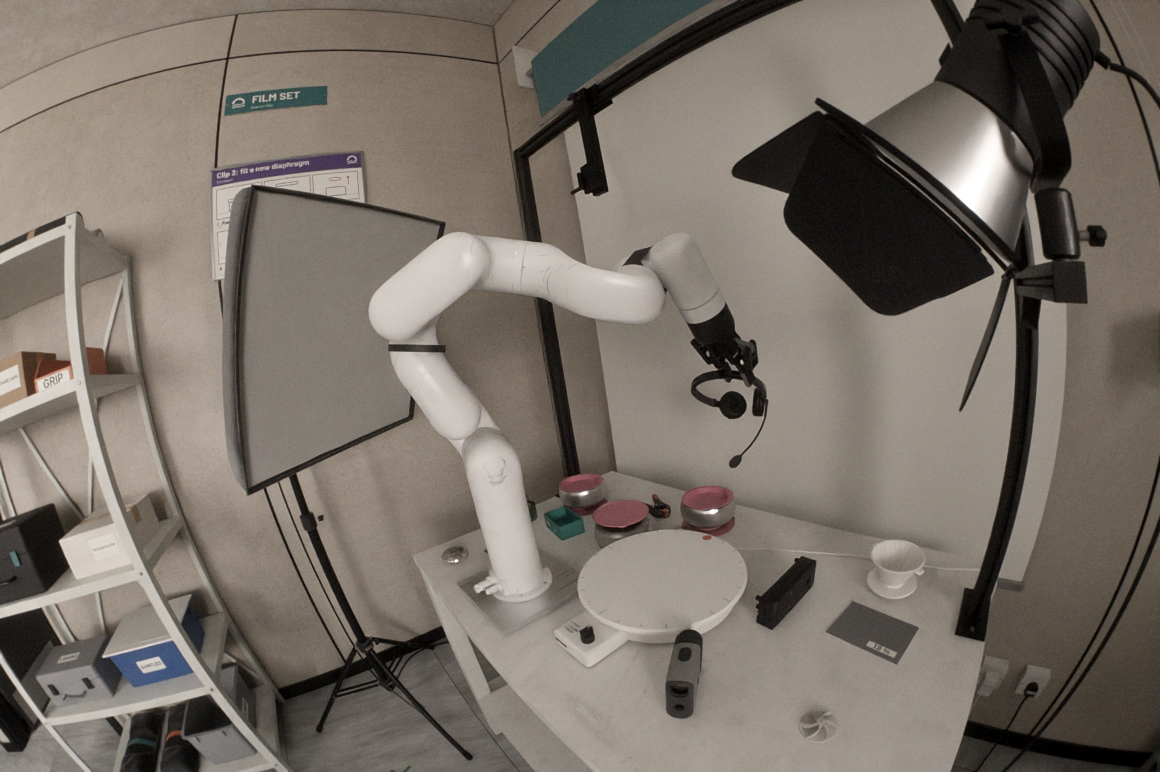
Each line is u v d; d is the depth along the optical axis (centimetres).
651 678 49.3
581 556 85.6
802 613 54.1
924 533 65.1
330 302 71.5
